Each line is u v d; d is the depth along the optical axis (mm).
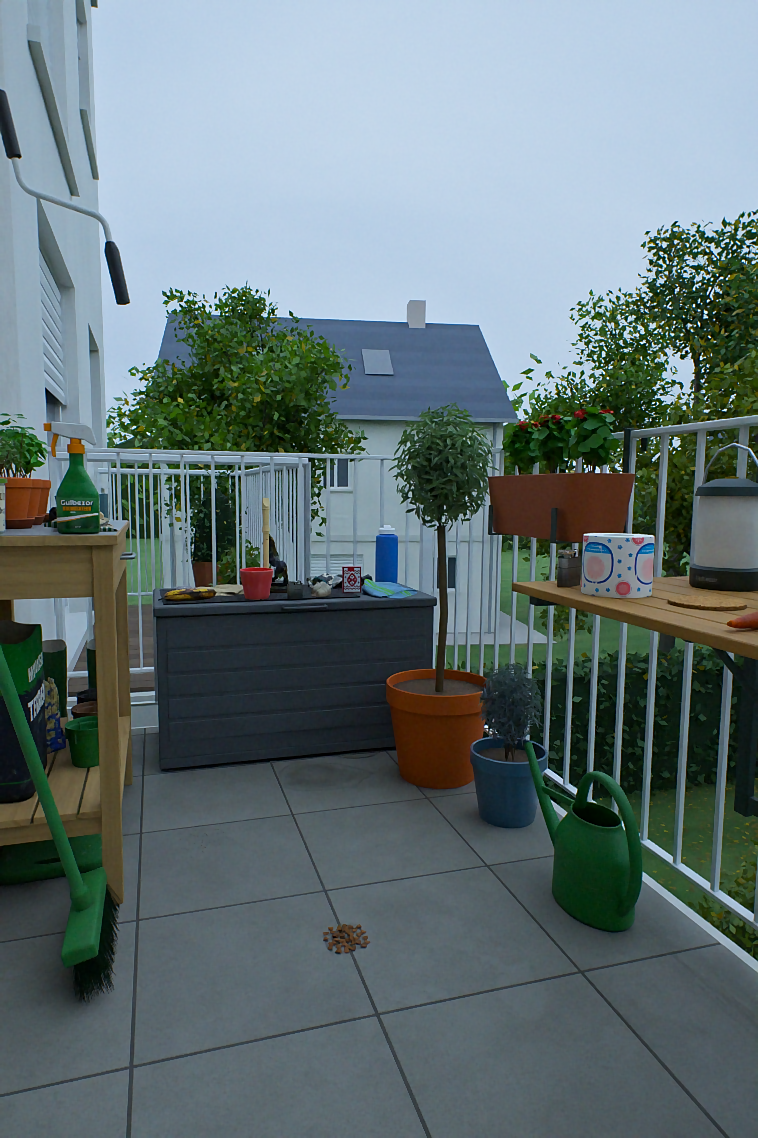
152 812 2009
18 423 2572
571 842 1535
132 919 1510
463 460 2103
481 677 2331
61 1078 1105
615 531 1600
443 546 2208
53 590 1464
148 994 1287
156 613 2211
